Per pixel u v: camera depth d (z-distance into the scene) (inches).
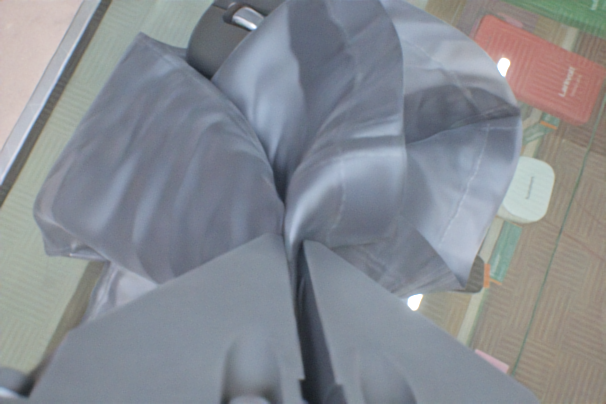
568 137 9.09
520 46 9.32
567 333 8.54
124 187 6.51
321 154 4.36
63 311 8.16
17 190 8.42
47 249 8.15
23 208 8.38
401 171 4.32
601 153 9.08
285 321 3.08
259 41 7.10
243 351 2.78
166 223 5.90
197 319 2.89
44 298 8.17
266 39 7.07
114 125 7.31
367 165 4.27
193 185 5.80
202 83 7.19
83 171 7.04
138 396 2.20
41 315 8.13
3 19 46.85
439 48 7.50
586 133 9.13
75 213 6.76
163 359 2.48
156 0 9.07
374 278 5.85
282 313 3.16
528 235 8.77
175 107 6.89
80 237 6.81
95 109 7.79
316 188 4.13
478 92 7.99
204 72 8.12
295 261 4.55
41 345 8.06
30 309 8.13
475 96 8.05
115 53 8.88
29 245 8.29
